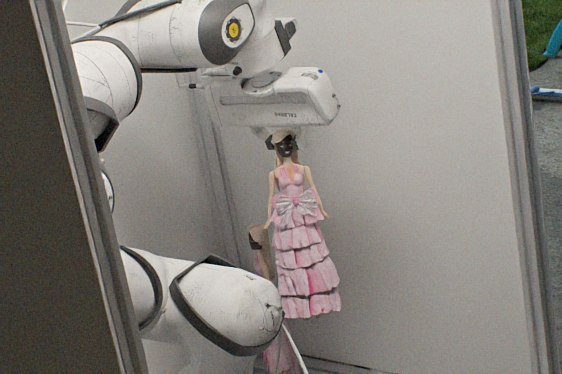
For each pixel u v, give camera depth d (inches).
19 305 49.32
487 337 80.85
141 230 83.39
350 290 85.96
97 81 58.56
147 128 83.02
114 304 46.78
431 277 81.54
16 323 49.91
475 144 75.68
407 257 82.02
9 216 47.48
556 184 187.32
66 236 46.02
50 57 43.27
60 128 43.93
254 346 63.94
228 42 66.82
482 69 73.40
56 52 43.83
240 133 86.08
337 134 81.34
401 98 77.42
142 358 48.24
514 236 76.66
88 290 46.52
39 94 43.83
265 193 86.93
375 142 79.86
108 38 61.34
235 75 70.81
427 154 77.95
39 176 45.56
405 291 83.23
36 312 48.87
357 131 80.33
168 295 65.26
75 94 44.35
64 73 44.16
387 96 77.96
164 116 84.23
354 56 78.19
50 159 44.85
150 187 83.73
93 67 58.79
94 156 45.33
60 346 48.85
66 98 44.02
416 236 80.93
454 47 73.89
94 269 45.85
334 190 83.32
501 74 71.42
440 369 84.15
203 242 88.51
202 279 64.77
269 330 64.06
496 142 74.79
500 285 78.68
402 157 79.12
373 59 77.47
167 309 65.18
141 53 68.42
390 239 82.24
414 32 75.04
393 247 82.36
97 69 58.87
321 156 82.81
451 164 77.23
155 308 61.45
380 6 75.69
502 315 79.49
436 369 84.34
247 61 70.53
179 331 65.11
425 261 81.31
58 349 49.00
